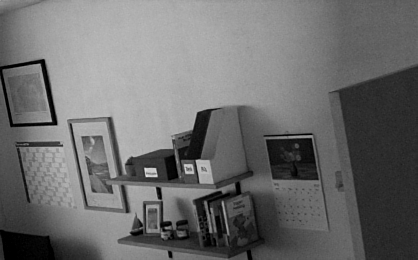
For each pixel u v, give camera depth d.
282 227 3.837
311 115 3.606
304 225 3.719
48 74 5.345
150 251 4.734
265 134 3.857
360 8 3.304
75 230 5.368
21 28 5.531
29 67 5.503
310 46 3.556
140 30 4.514
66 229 5.458
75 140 5.186
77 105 5.126
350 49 3.377
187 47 4.223
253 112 3.903
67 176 5.343
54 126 5.382
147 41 4.479
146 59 4.509
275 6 3.691
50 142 5.449
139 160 4.330
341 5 3.383
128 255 4.920
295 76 3.653
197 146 4.088
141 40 4.520
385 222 2.374
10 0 4.443
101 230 5.119
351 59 3.380
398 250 2.393
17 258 5.518
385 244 2.366
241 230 3.918
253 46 3.841
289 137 3.727
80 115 5.116
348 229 3.509
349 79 3.403
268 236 3.929
